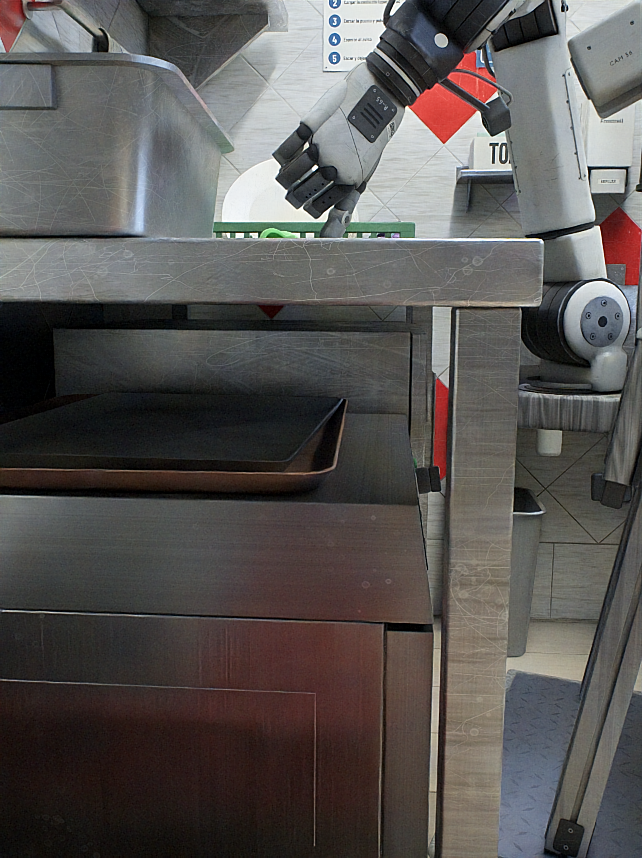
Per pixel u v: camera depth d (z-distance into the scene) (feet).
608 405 3.709
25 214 1.665
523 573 6.372
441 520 7.272
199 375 3.665
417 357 3.586
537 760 4.059
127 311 5.285
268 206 5.604
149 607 2.047
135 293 1.680
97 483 2.029
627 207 6.748
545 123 3.553
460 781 1.827
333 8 6.668
